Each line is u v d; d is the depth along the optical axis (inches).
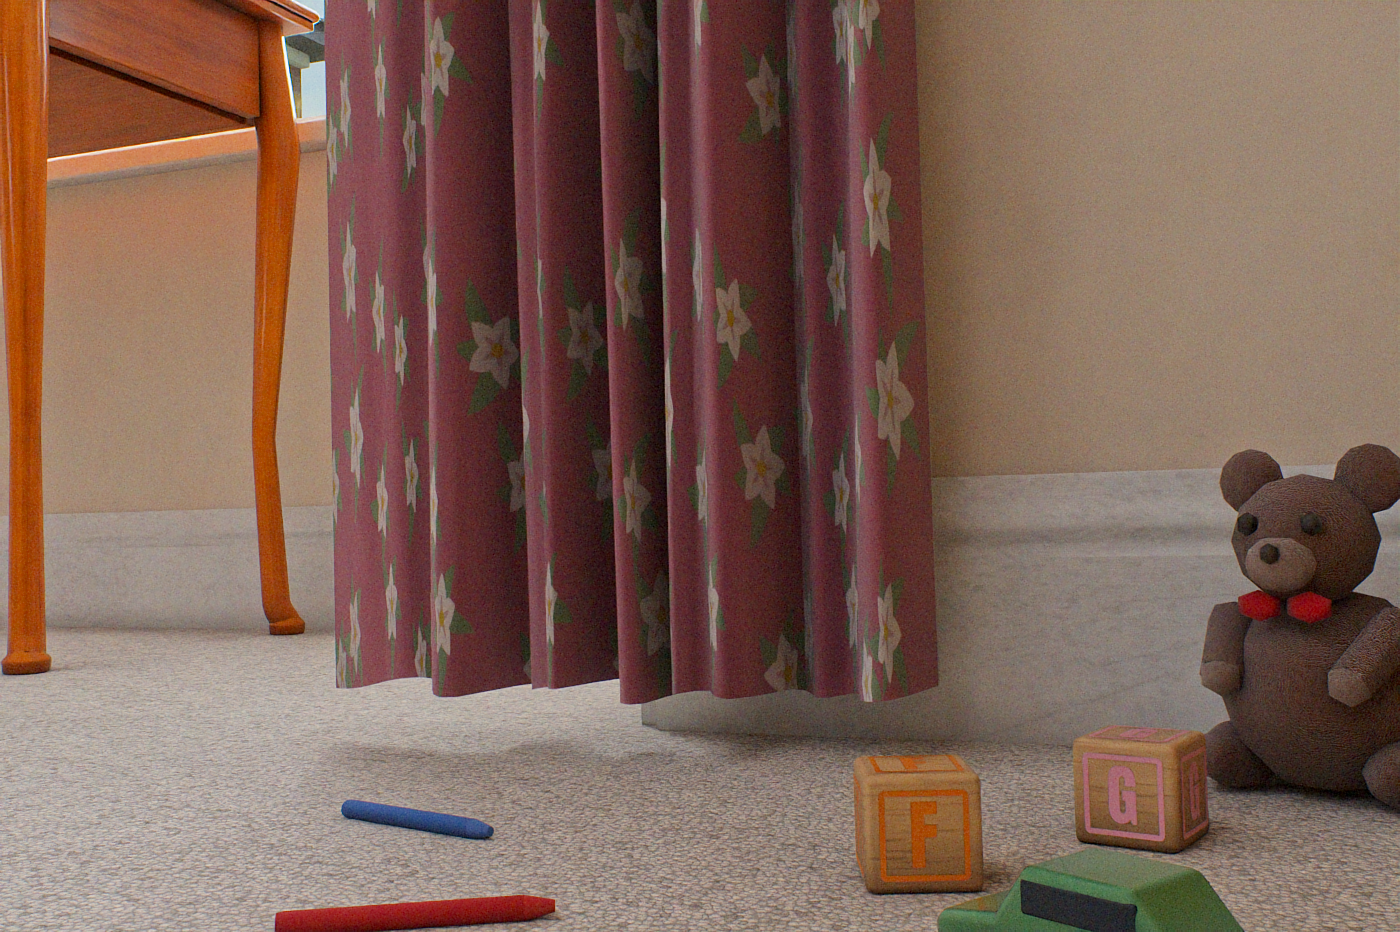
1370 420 27.96
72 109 60.07
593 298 31.07
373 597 32.33
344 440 32.70
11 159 49.16
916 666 27.32
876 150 26.76
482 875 20.03
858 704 30.94
